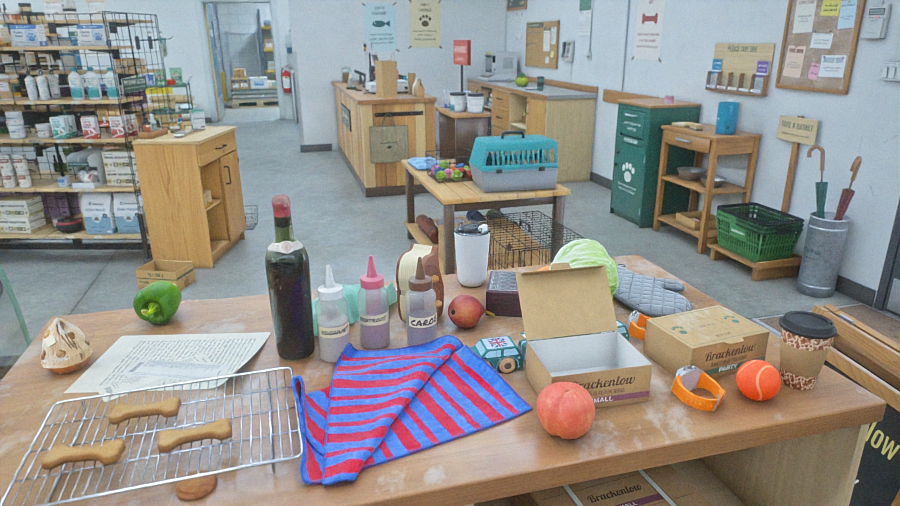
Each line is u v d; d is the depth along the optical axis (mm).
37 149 4250
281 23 11128
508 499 1342
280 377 1080
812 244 3550
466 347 1090
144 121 3926
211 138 4047
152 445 902
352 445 875
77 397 1025
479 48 8502
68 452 823
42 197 4623
